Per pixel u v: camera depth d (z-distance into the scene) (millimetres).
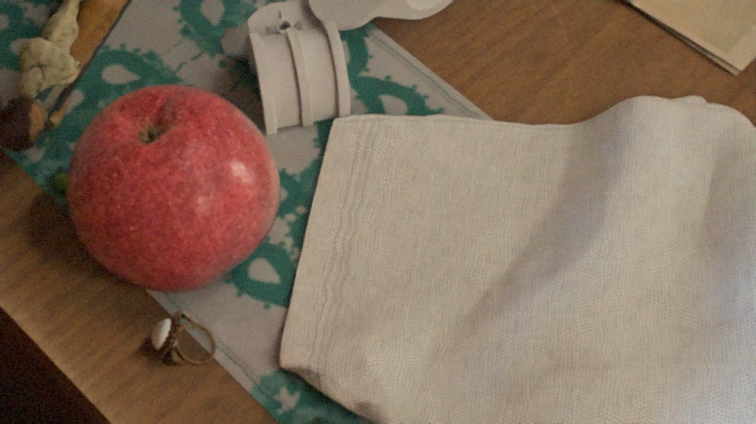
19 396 938
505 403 600
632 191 657
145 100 612
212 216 600
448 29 737
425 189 679
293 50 677
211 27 734
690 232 652
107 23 712
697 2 746
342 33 732
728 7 745
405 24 739
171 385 625
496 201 676
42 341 635
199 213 596
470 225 668
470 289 649
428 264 657
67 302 646
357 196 676
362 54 726
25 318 641
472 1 748
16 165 686
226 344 635
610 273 634
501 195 678
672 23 737
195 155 593
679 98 698
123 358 631
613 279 633
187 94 613
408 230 667
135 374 627
